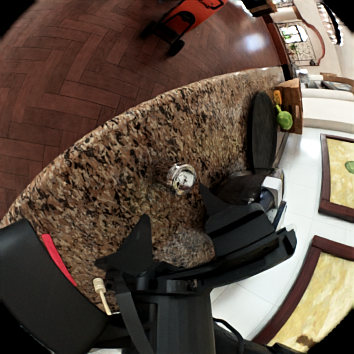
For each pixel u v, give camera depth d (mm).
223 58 1547
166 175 173
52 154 689
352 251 131
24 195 98
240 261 51
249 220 54
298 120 562
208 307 51
